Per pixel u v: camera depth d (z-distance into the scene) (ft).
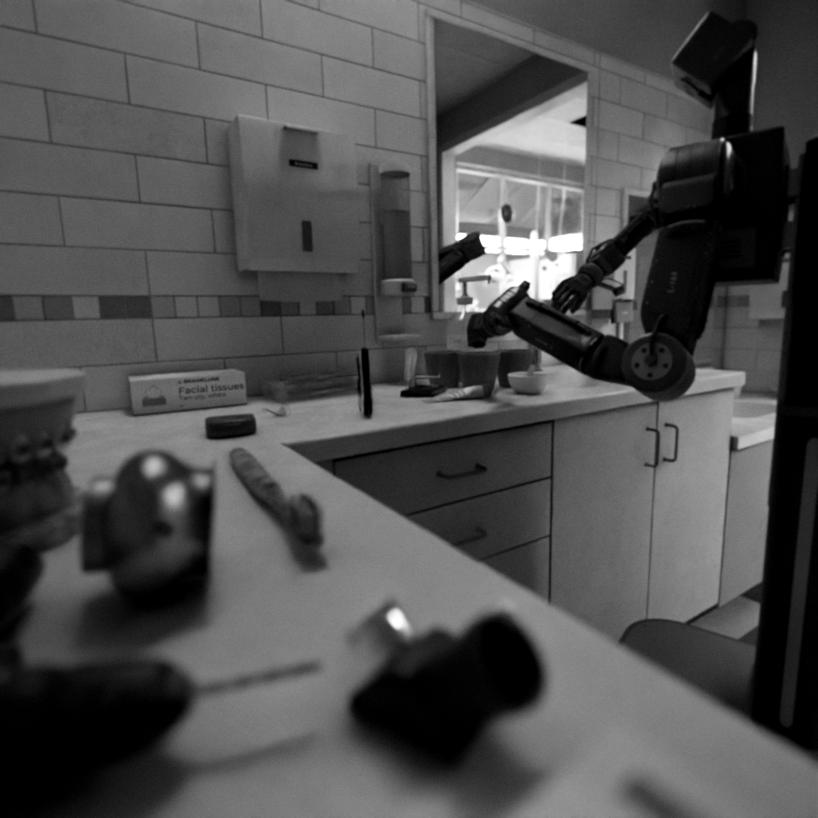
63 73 3.355
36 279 3.408
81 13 3.368
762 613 3.049
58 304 3.488
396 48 4.583
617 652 0.913
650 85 6.491
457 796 0.646
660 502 4.606
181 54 3.698
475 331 3.573
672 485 4.679
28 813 0.639
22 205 3.323
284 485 1.903
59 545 1.428
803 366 2.759
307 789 0.662
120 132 3.559
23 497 1.411
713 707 0.779
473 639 0.657
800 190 2.772
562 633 0.972
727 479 5.249
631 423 4.229
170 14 3.638
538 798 0.441
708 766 0.678
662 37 6.544
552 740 0.727
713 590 5.350
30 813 0.639
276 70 4.060
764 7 7.275
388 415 3.243
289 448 2.593
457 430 3.163
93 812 0.638
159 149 3.696
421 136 4.824
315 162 3.947
